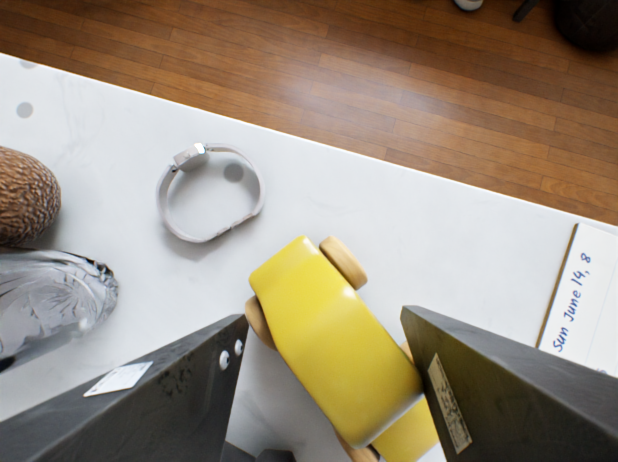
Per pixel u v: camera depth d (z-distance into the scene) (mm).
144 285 154
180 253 155
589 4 830
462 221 156
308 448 148
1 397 150
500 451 51
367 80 933
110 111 161
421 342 92
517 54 938
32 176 126
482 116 923
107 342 152
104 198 158
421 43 941
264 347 152
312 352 91
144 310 153
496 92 929
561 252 155
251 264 155
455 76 933
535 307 153
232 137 160
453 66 935
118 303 154
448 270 154
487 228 156
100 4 953
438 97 928
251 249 155
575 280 150
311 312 96
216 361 85
